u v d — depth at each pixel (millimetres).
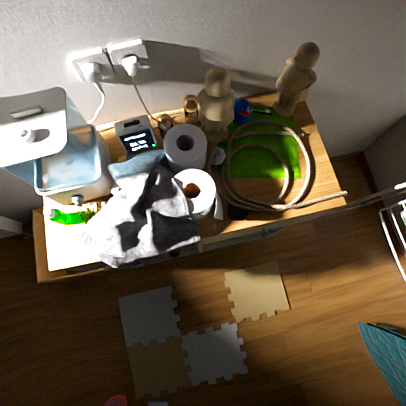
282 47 628
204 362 1278
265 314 1353
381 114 1117
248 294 1372
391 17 632
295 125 759
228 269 1418
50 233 671
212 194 596
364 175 1572
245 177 713
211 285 1395
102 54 522
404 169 1266
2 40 471
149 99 713
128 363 1282
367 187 1550
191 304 1368
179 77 659
